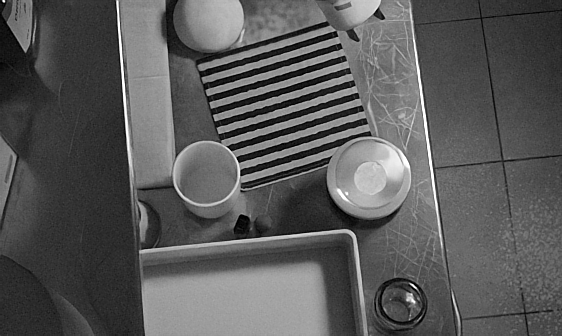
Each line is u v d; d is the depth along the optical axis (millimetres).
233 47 1895
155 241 1821
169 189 1845
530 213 2724
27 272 1060
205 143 1736
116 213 1285
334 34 1895
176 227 1832
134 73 1880
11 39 1262
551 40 2817
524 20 2828
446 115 2780
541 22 2827
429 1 2842
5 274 1060
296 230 1829
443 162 2755
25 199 1290
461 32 2824
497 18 2830
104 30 1331
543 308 2676
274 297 1796
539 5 2836
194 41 1860
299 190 1842
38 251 1277
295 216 1833
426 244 1821
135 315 1261
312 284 1800
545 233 2716
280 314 1791
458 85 2795
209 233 1829
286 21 1903
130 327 1258
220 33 1852
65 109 1312
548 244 2708
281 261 1808
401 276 1811
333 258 1808
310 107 1869
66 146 1303
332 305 1793
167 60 1883
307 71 1882
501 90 2791
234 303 1795
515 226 2721
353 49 1891
